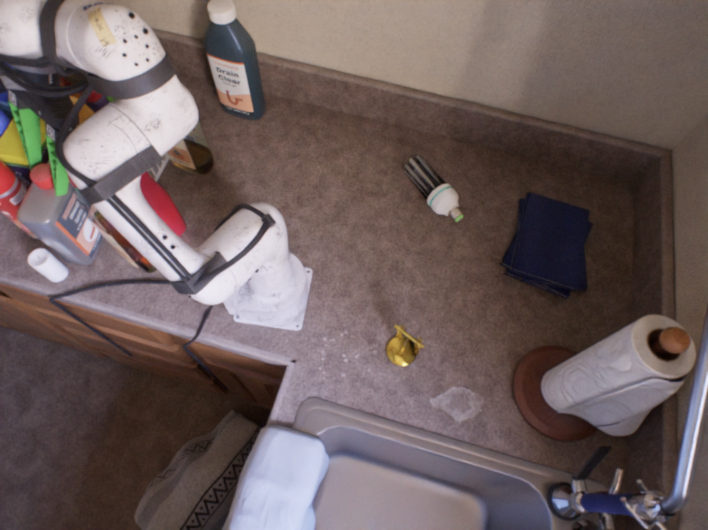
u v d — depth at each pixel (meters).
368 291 0.910
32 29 0.515
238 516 0.714
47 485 1.558
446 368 0.850
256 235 0.604
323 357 0.851
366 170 1.036
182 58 1.099
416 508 1.017
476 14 0.832
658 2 0.731
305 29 0.960
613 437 0.808
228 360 0.991
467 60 0.919
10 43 0.516
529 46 0.857
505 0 0.796
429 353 0.861
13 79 0.550
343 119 1.098
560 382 0.748
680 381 0.604
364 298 0.904
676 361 0.559
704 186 0.823
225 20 0.867
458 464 0.806
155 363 1.354
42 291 0.889
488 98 0.984
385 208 0.995
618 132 0.966
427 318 0.891
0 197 0.806
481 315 0.897
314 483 0.753
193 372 1.296
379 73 1.006
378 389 0.829
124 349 1.208
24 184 0.845
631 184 1.046
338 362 0.848
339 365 0.846
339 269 0.929
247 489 0.730
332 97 1.076
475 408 0.821
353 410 0.809
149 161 0.542
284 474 0.738
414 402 0.822
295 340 0.863
